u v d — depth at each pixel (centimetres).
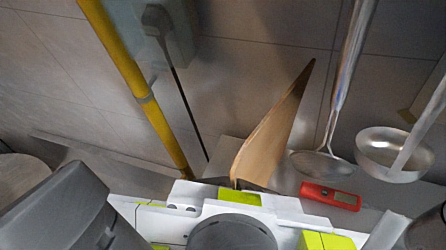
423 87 39.0
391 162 45.1
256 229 16.2
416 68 37.3
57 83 77.8
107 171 122.8
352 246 16.6
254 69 47.3
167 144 68.4
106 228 6.8
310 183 53.5
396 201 51.2
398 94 41.5
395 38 35.1
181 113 67.4
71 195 6.1
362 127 49.5
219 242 14.8
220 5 39.8
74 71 69.3
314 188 52.8
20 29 62.8
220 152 62.0
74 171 6.7
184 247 18.1
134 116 77.6
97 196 6.8
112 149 106.9
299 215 19.1
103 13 41.5
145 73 59.4
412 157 44.3
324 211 51.9
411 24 33.2
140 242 7.7
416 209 50.1
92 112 85.4
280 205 20.0
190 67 52.7
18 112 109.5
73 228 5.7
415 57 36.2
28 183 75.8
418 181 52.7
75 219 5.9
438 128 44.1
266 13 38.3
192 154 84.6
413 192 51.7
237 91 53.5
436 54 35.1
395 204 51.0
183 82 57.2
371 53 37.7
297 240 17.6
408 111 43.1
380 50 36.9
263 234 16.2
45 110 97.9
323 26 36.9
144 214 17.3
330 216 51.2
